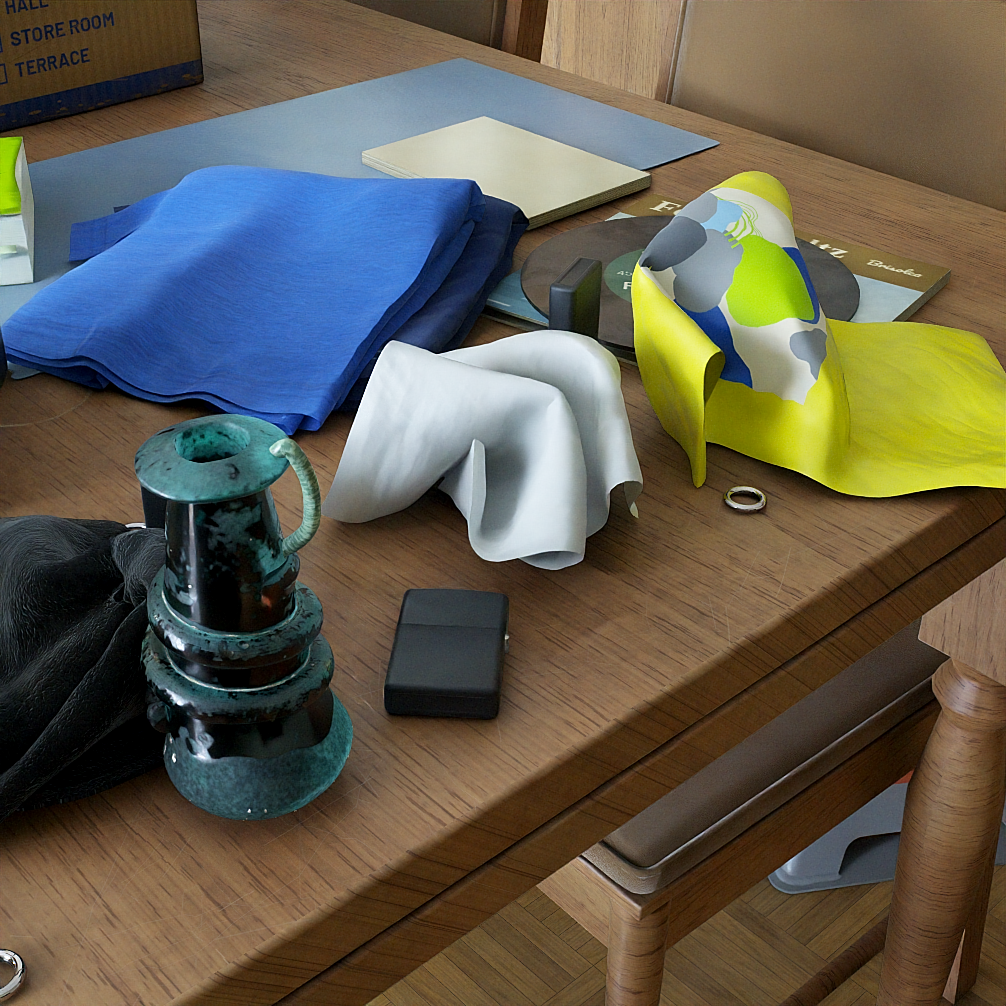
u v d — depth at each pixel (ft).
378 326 2.241
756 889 4.705
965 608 2.900
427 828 1.499
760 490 2.047
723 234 2.125
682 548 1.926
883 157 3.406
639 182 2.968
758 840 3.055
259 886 1.432
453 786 1.551
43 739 1.466
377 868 1.453
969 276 2.663
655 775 1.740
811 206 2.938
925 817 3.193
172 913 1.402
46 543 1.654
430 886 1.510
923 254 2.744
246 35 3.906
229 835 1.488
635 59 7.903
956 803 3.139
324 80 3.587
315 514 1.382
